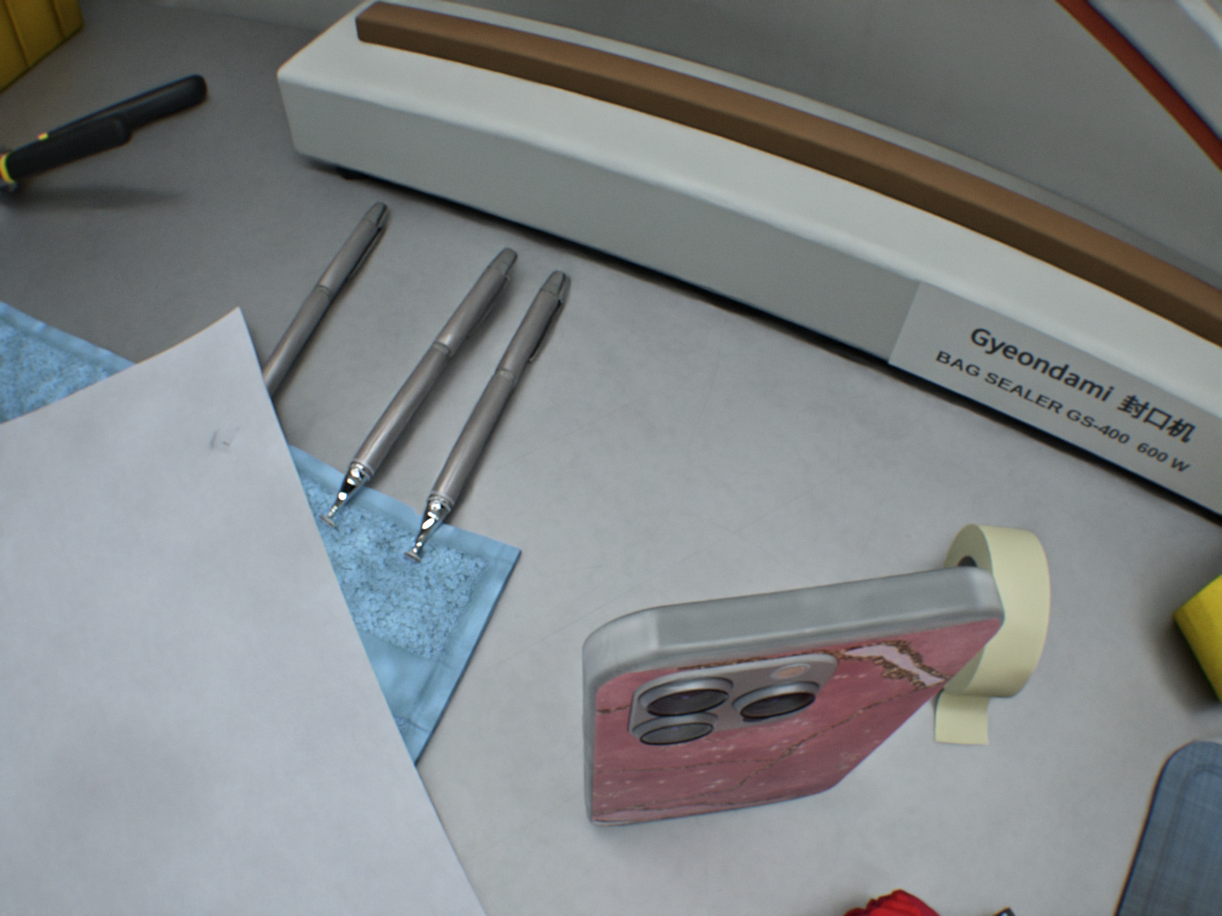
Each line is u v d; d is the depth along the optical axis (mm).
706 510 330
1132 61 238
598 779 208
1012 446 349
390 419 330
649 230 356
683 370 362
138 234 399
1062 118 375
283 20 540
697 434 347
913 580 150
